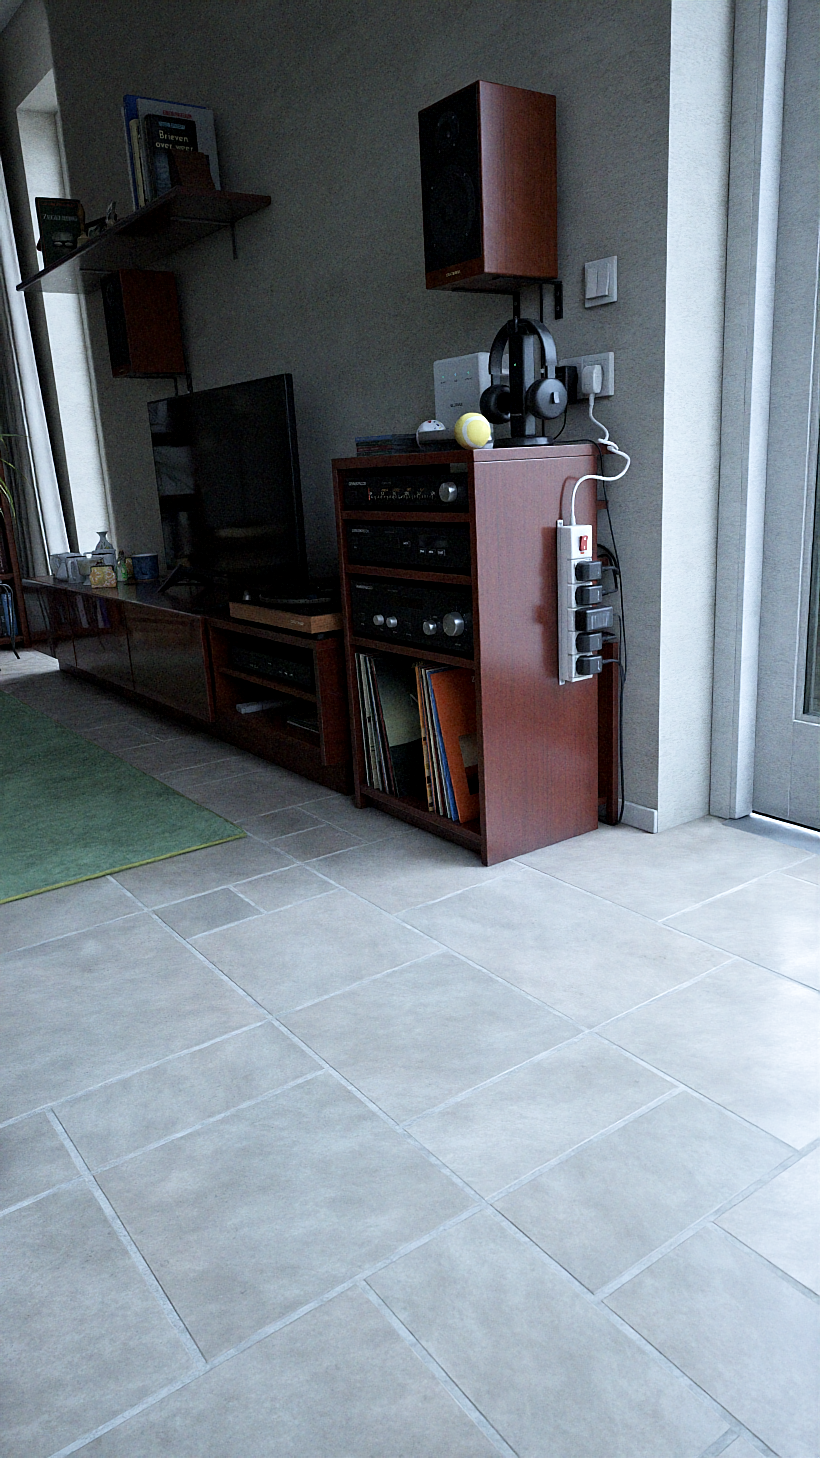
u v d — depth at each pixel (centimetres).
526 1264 101.4
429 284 203.8
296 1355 92.6
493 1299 97.4
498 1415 85.8
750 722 212.3
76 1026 149.9
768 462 199.2
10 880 203.2
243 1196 113.0
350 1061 137.2
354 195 254.7
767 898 179.3
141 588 356.8
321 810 237.7
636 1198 109.4
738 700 209.1
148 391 384.0
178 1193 114.0
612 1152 116.7
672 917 174.2
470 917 178.1
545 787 204.6
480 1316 95.6
